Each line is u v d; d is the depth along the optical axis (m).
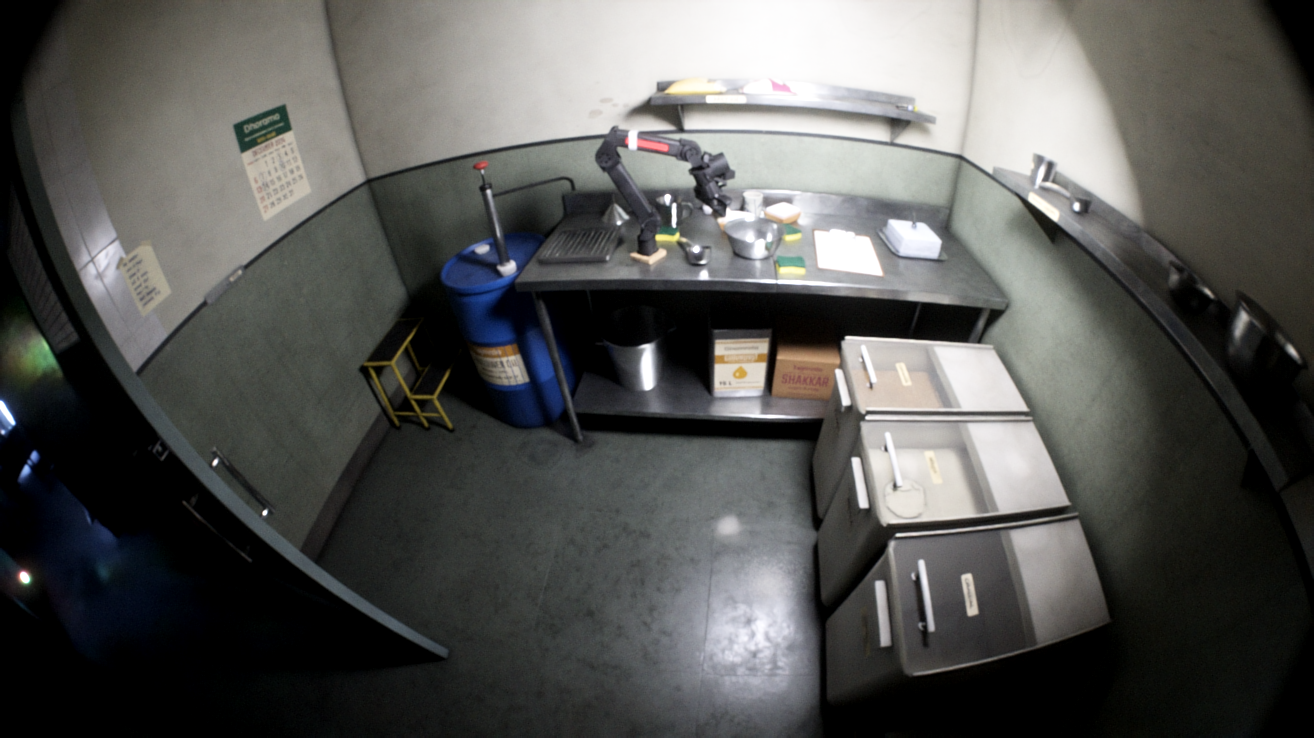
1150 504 0.478
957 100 1.200
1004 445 0.917
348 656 1.132
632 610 1.353
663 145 1.136
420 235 1.937
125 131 0.416
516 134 1.569
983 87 1.063
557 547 1.553
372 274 1.886
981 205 1.256
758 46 1.243
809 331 1.750
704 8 1.169
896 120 1.280
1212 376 0.254
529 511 1.680
